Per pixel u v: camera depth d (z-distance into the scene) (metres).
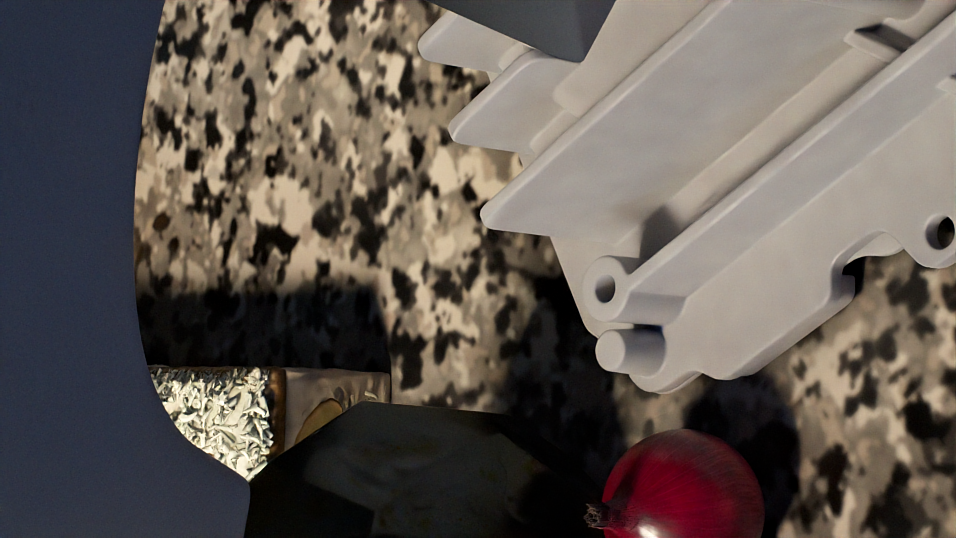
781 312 0.355
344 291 0.442
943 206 0.334
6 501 0.107
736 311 0.361
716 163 0.366
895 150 0.341
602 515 0.348
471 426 0.373
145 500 0.123
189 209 0.479
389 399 0.430
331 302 0.444
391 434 0.368
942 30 0.321
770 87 0.351
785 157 0.339
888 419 0.349
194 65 0.480
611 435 0.390
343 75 0.446
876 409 0.351
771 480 0.365
